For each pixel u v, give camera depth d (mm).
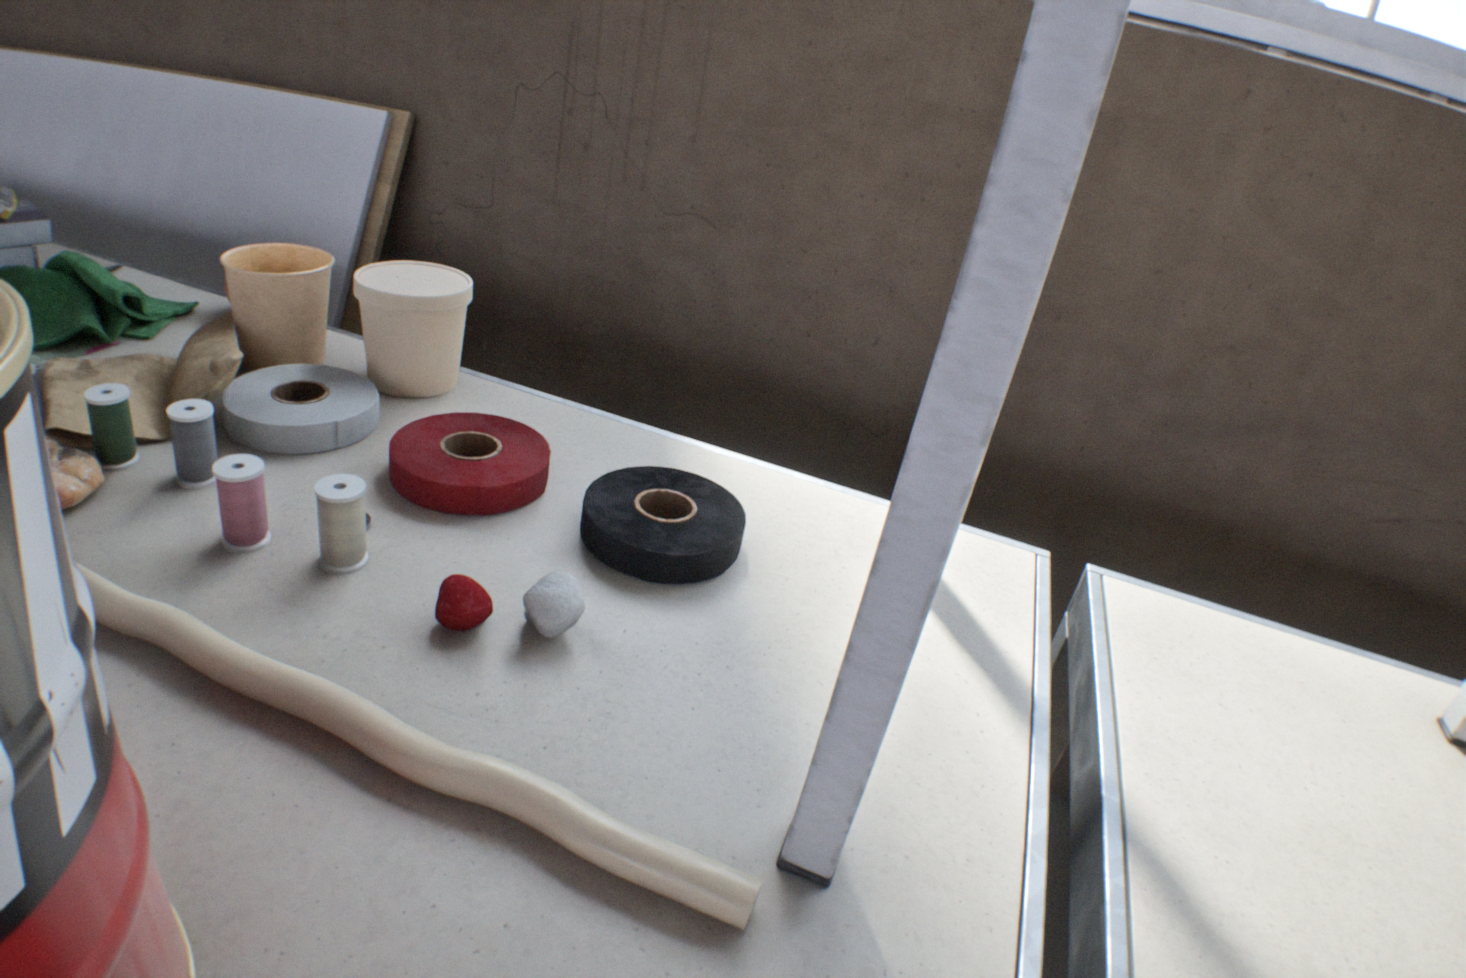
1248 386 1089
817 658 521
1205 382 1108
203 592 480
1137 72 999
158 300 847
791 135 1177
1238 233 1026
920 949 355
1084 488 1222
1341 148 946
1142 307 1102
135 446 581
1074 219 1091
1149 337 1112
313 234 1388
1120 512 1216
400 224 1463
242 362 753
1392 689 582
